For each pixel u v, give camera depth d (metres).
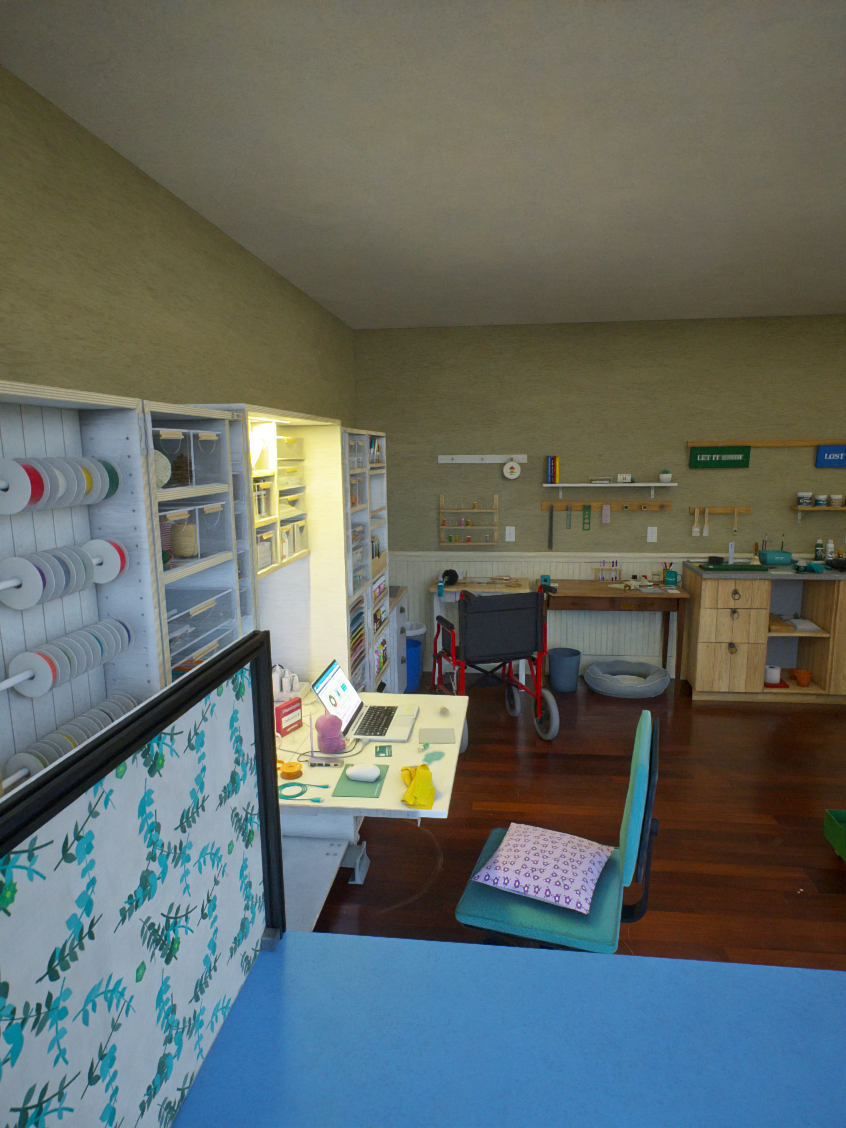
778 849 2.922
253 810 1.223
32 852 0.662
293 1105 0.964
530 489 5.033
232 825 1.132
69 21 1.410
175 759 0.940
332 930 2.456
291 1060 1.035
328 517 2.623
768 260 3.264
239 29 1.443
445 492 5.107
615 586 4.787
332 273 3.417
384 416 5.061
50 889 0.688
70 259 1.813
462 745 3.760
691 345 4.738
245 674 1.181
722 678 4.564
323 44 1.499
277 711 2.281
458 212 2.563
